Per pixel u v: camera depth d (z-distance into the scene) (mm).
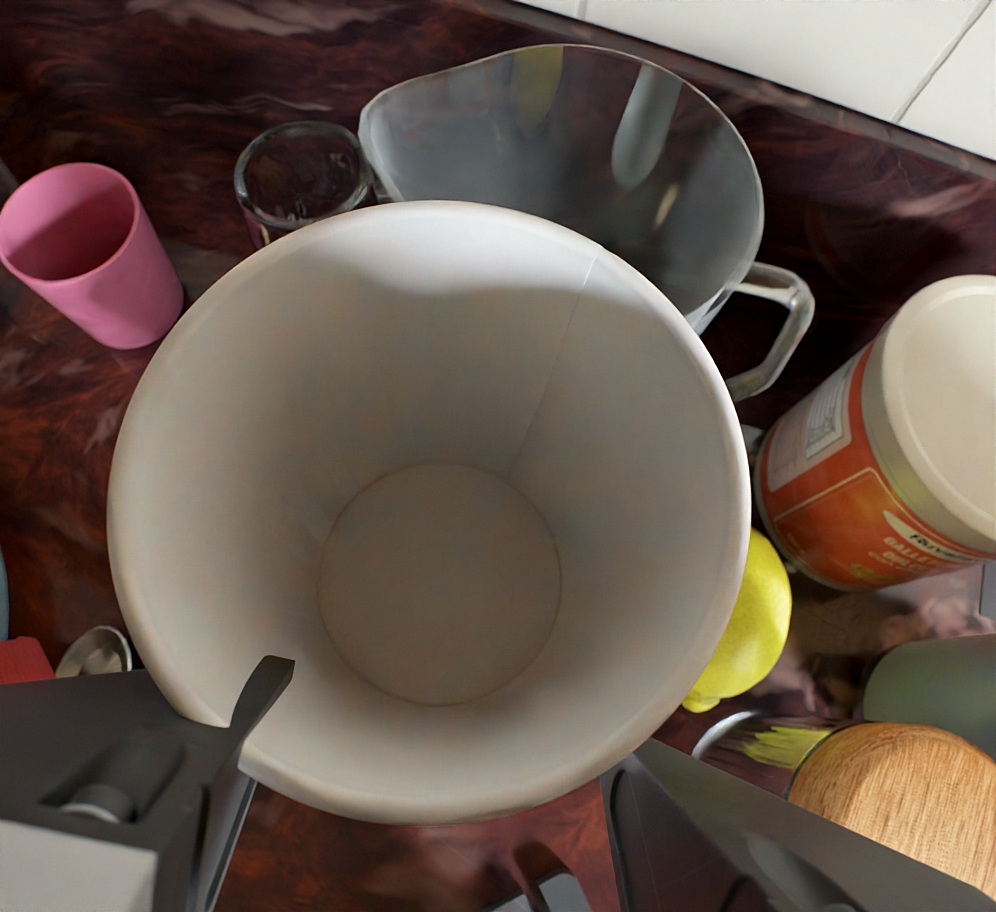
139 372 408
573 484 147
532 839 346
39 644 340
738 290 435
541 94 342
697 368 94
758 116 313
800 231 370
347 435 145
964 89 278
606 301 103
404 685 156
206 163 457
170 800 55
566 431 138
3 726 60
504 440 157
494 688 157
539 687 131
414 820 73
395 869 337
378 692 152
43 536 373
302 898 329
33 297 418
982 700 274
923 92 286
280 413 120
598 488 137
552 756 82
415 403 146
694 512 99
